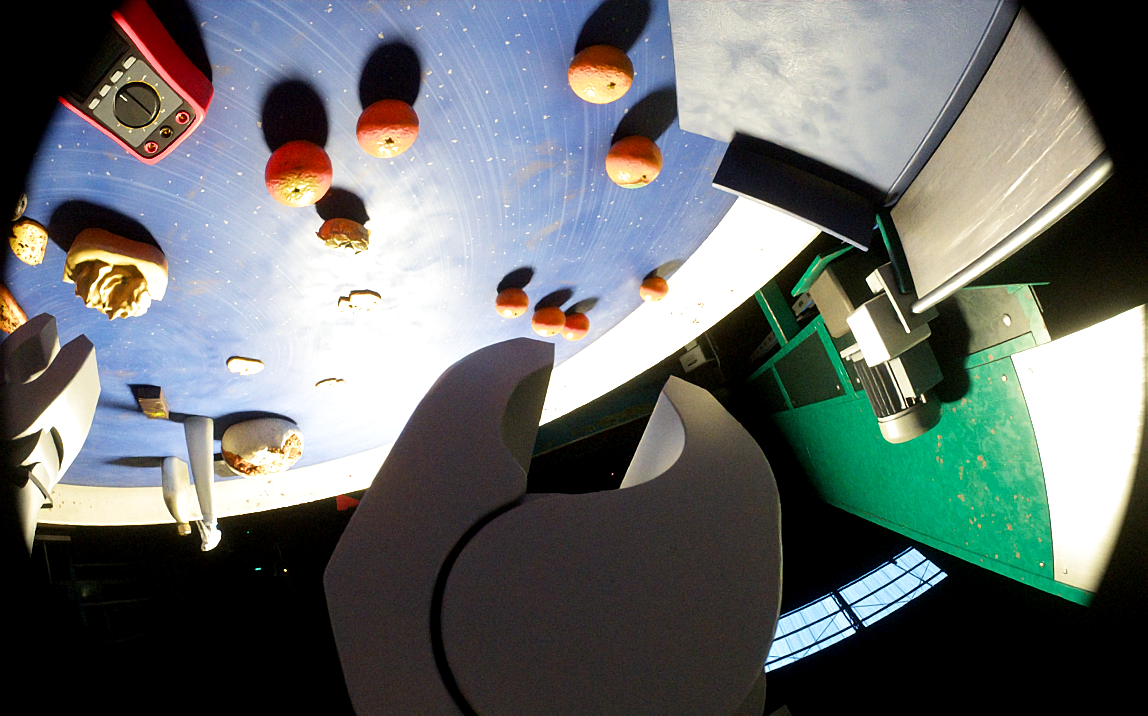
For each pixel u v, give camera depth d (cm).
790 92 22.3
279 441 65.7
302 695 567.8
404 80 22.7
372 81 21.5
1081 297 20.5
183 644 290.2
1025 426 29.5
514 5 19.9
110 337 25.6
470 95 26.4
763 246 56.9
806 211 29.4
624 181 37.3
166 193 18.8
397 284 47.0
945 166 17.0
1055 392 23.0
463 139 30.5
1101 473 14.1
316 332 48.6
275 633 720.6
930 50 11.5
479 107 27.9
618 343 95.2
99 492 54.8
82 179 11.3
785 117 25.0
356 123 24.3
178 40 9.9
